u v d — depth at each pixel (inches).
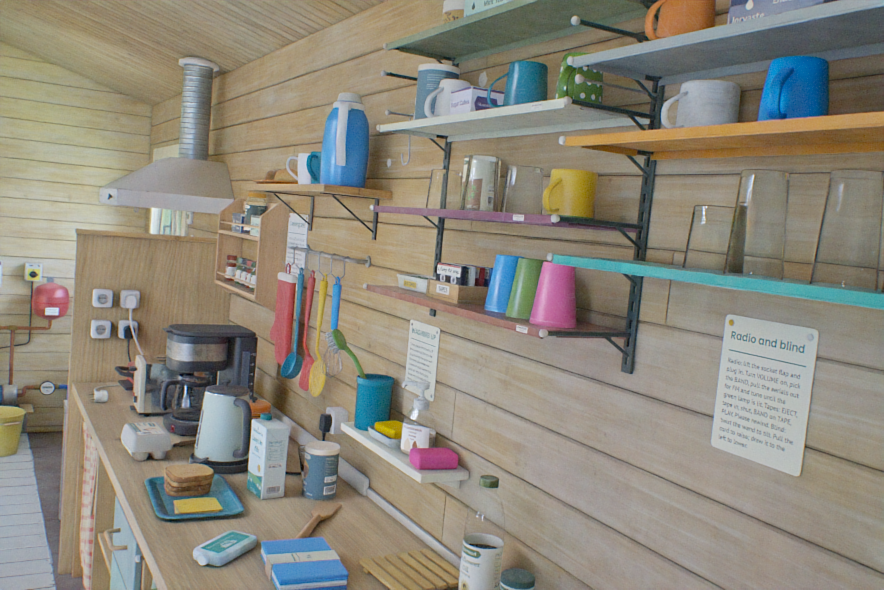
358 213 90.92
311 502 82.14
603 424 54.40
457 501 70.34
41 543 138.15
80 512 126.20
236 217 122.26
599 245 55.52
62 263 199.20
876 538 37.80
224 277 129.47
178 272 130.67
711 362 46.66
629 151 50.15
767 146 43.44
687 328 48.39
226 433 88.56
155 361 109.90
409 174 80.45
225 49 128.45
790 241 42.43
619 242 53.74
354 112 82.68
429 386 71.58
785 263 42.72
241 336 103.00
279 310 103.36
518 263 55.18
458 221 71.88
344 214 94.40
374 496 83.94
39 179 194.67
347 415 91.16
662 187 50.54
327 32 101.37
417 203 78.75
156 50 144.78
